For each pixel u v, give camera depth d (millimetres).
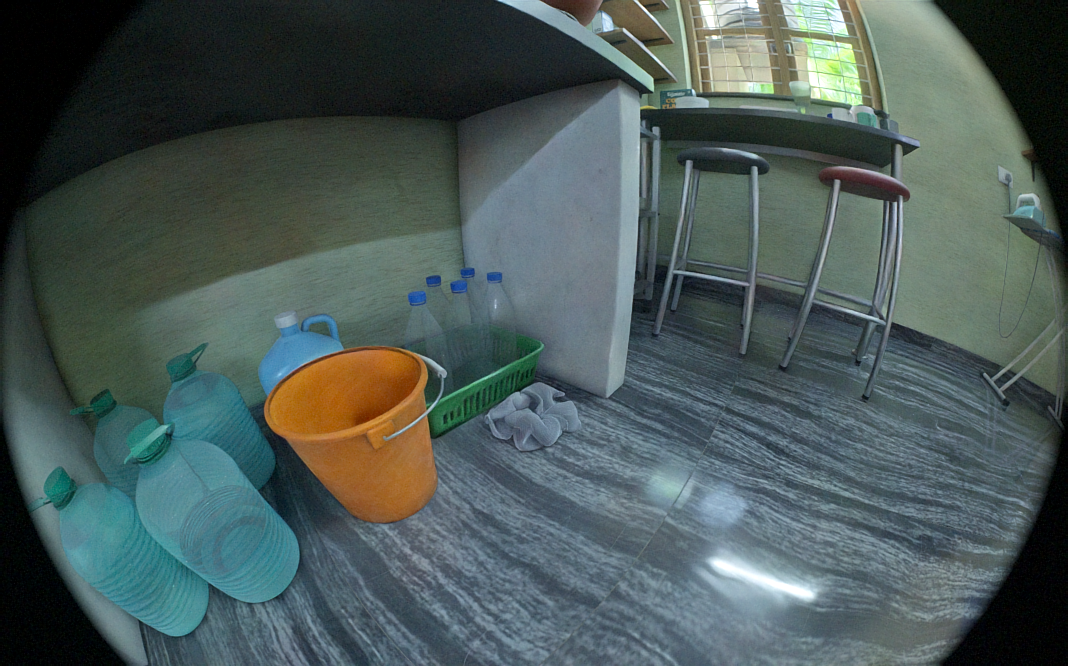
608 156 502
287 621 207
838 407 588
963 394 455
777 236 1273
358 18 176
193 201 331
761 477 450
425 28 233
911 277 808
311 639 195
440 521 418
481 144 680
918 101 387
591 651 228
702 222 1521
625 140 481
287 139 430
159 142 216
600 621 267
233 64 157
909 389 582
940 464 295
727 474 473
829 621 165
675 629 239
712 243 1530
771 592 248
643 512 425
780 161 1102
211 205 365
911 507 255
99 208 159
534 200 647
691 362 861
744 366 823
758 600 244
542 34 274
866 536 260
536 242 687
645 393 731
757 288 1438
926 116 397
